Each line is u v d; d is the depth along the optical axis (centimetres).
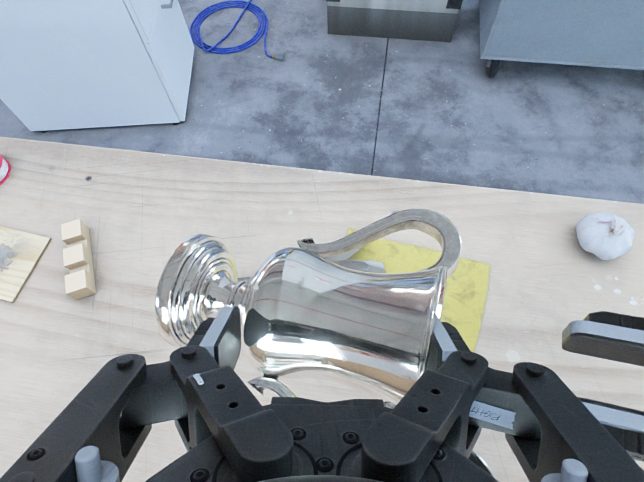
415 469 8.8
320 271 19.3
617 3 130.3
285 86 170.1
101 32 127.5
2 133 165.9
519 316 44.4
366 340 17.1
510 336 43.5
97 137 162.7
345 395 41.7
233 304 21.2
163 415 13.7
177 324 20.5
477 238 48.7
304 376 19.3
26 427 41.8
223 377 11.9
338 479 6.0
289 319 18.1
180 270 20.5
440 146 153.2
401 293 17.5
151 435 40.9
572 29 139.7
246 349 18.9
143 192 53.7
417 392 11.3
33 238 51.0
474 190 51.5
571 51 146.6
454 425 11.8
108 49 132.8
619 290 45.1
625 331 16.5
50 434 10.4
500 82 165.7
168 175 54.7
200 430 12.0
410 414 10.5
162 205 52.7
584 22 137.1
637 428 14.9
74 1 118.7
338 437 10.5
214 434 10.3
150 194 53.5
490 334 43.7
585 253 47.2
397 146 154.1
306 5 191.9
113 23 125.0
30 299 47.9
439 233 20.9
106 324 46.1
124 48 132.6
